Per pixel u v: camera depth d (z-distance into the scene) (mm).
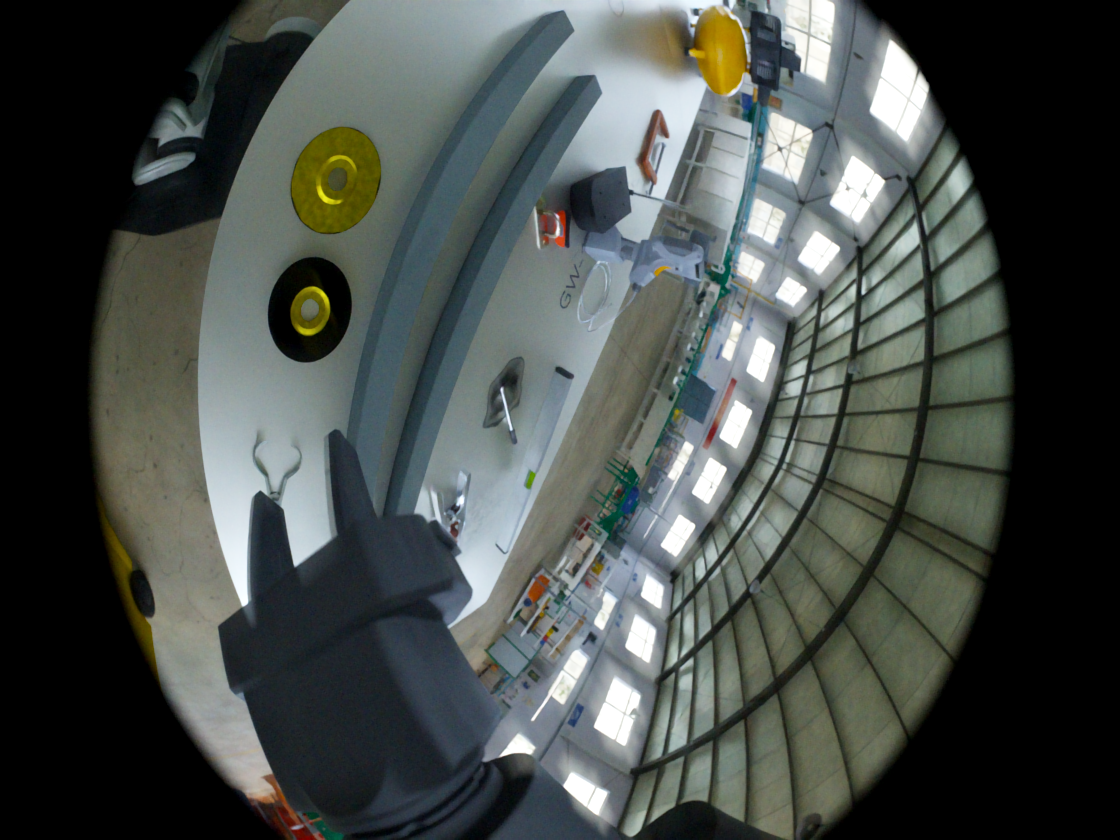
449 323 340
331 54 70
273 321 159
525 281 462
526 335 535
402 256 237
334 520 67
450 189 236
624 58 327
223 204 199
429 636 58
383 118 158
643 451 6599
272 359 173
